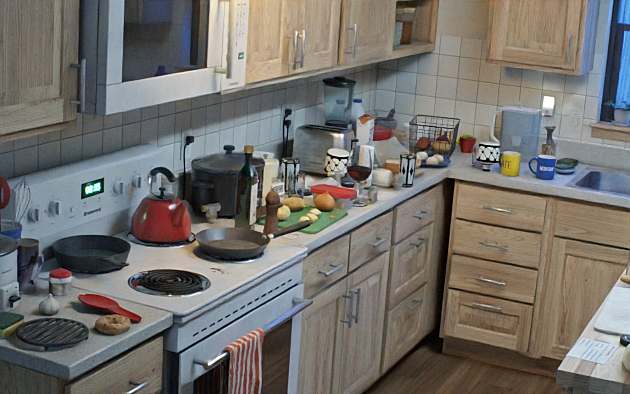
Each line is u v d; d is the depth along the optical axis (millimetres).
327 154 4399
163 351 2900
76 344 2588
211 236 3472
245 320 3197
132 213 3584
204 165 3749
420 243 4577
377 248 4226
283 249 3482
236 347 3034
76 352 2541
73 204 3277
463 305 4971
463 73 5394
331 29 4218
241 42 3429
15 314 2662
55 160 3301
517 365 5004
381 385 4740
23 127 2646
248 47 3630
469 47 5354
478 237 4867
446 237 5119
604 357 2730
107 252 3267
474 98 5394
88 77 2833
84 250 3270
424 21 5414
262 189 3898
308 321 3739
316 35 4098
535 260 4771
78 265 3089
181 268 3220
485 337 4945
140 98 2966
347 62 4405
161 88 3053
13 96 2598
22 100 2636
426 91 5497
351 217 3922
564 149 5222
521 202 4748
